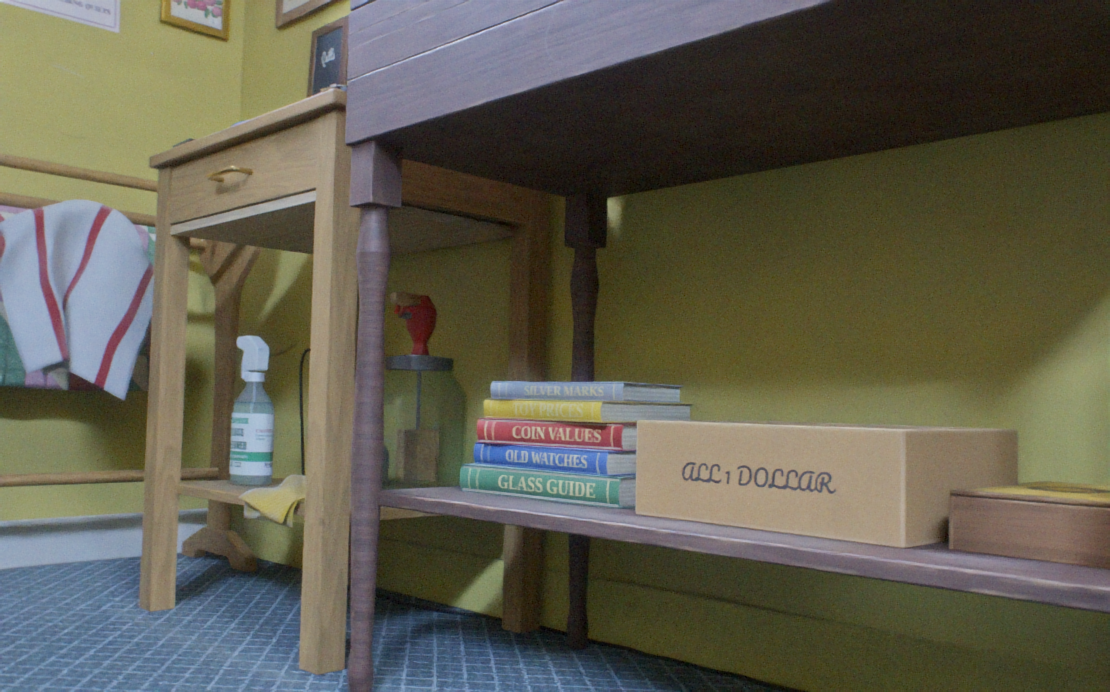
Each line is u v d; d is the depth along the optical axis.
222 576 2.059
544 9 1.031
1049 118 1.095
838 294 1.314
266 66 2.421
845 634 1.268
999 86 0.992
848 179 1.313
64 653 1.421
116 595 1.839
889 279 1.265
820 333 1.329
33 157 2.155
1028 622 1.126
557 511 1.062
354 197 1.269
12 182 2.124
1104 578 0.703
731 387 1.424
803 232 1.356
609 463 1.121
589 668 1.405
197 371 2.409
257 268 2.399
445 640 1.550
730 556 0.877
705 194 1.475
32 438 2.141
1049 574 0.716
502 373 1.766
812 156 1.282
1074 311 1.110
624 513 1.057
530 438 1.217
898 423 1.246
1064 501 0.770
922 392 1.227
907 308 1.246
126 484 2.282
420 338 1.655
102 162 2.259
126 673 1.327
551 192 1.536
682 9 0.903
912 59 0.922
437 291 1.908
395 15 1.217
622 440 1.132
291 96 2.330
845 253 1.310
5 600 1.773
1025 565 0.756
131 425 2.293
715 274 1.454
